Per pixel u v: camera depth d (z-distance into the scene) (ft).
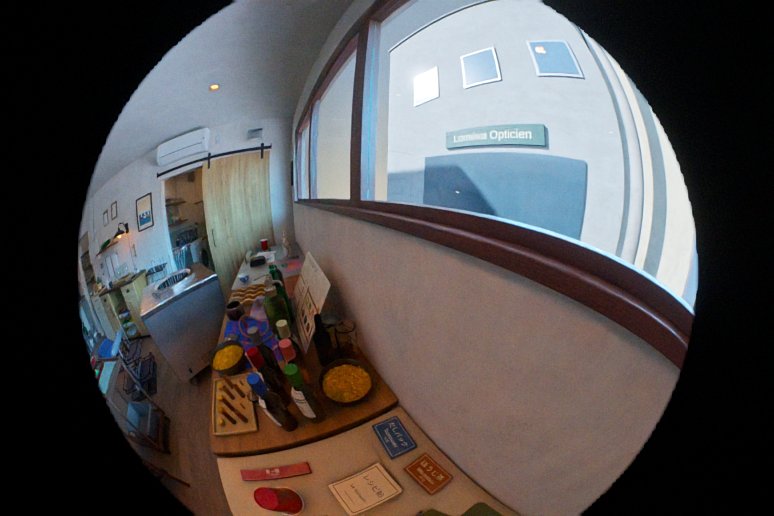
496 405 0.693
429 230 0.874
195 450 1.215
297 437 1.144
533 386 0.527
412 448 1.163
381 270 1.444
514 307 0.604
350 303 2.305
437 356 1.053
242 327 2.420
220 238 5.763
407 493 0.768
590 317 0.343
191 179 6.844
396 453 1.121
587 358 0.338
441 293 0.942
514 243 0.649
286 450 1.025
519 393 0.584
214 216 5.318
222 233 5.756
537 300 0.519
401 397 1.622
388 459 1.091
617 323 0.237
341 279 2.433
